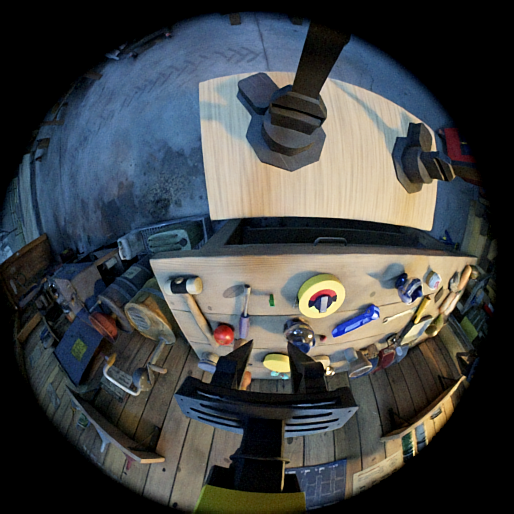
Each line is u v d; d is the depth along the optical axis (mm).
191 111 703
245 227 916
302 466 203
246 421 69
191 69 450
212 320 436
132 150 850
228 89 221
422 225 308
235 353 143
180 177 992
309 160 306
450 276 239
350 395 71
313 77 75
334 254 293
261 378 663
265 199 382
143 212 1158
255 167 342
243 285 356
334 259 297
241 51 343
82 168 866
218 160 339
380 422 252
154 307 623
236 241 744
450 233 697
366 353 500
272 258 313
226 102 246
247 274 339
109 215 1193
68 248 1591
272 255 311
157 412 450
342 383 549
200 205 1099
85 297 651
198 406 78
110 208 1150
